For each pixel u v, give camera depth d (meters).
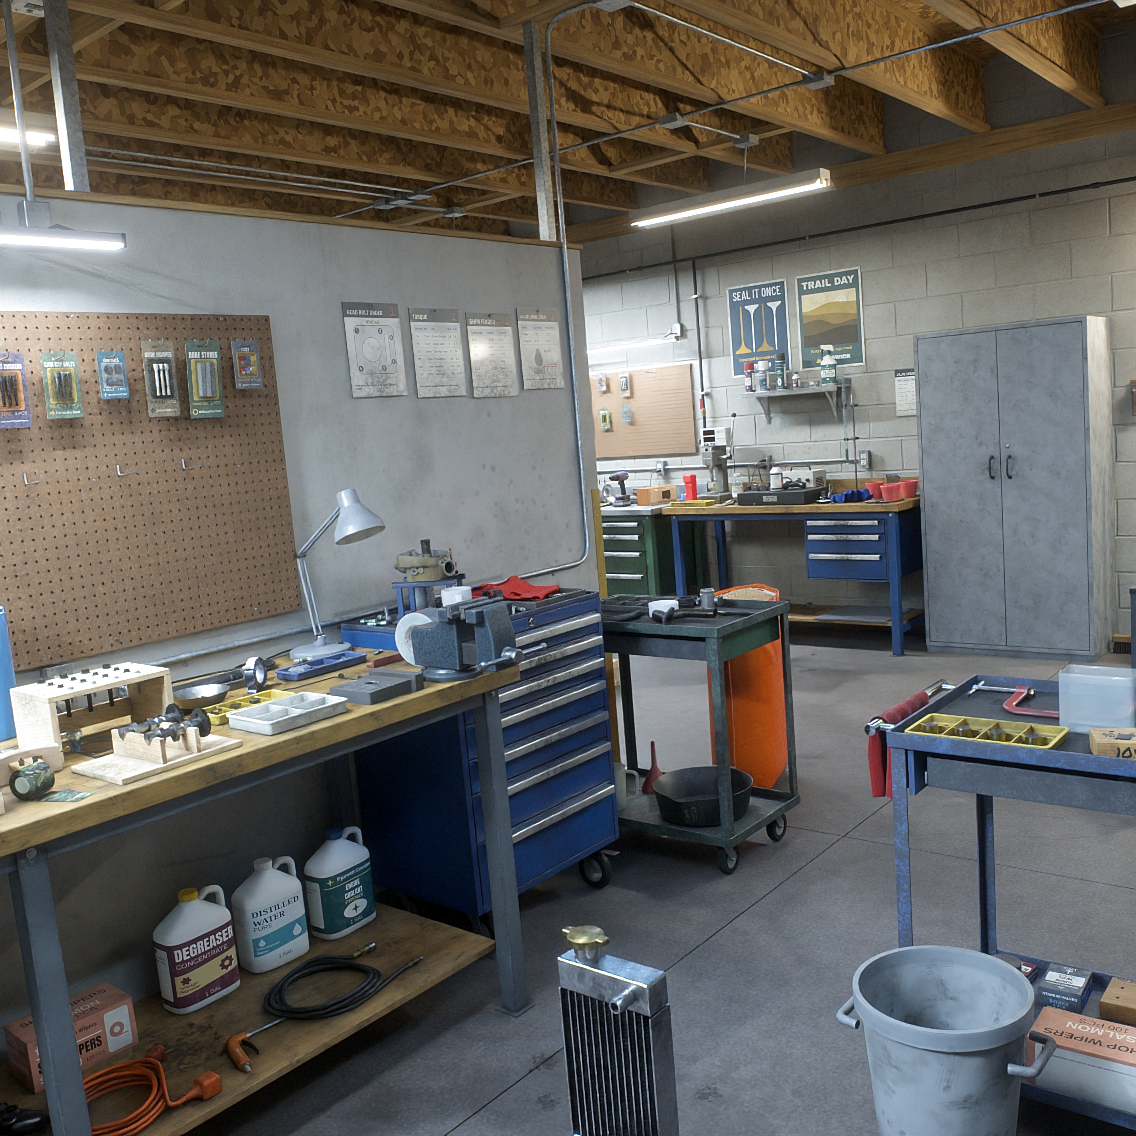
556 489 3.987
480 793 3.034
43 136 3.686
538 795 3.220
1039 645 5.944
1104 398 5.827
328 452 3.200
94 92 4.694
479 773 2.743
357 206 7.352
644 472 8.020
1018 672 5.726
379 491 3.351
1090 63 5.609
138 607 2.731
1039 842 3.572
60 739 2.137
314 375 3.156
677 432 7.757
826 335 6.959
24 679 2.538
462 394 3.604
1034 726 2.132
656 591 7.283
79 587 2.614
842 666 6.187
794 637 7.066
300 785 3.146
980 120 6.084
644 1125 1.115
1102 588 5.862
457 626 2.561
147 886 2.785
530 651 2.539
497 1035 2.706
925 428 6.162
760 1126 2.272
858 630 7.113
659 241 7.638
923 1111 1.883
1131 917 3.014
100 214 2.655
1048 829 3.670
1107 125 5.731
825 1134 2.228
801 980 2.845
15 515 2.494
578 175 7.215
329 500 3.207
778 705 4.239
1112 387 5.957
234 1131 2.398
